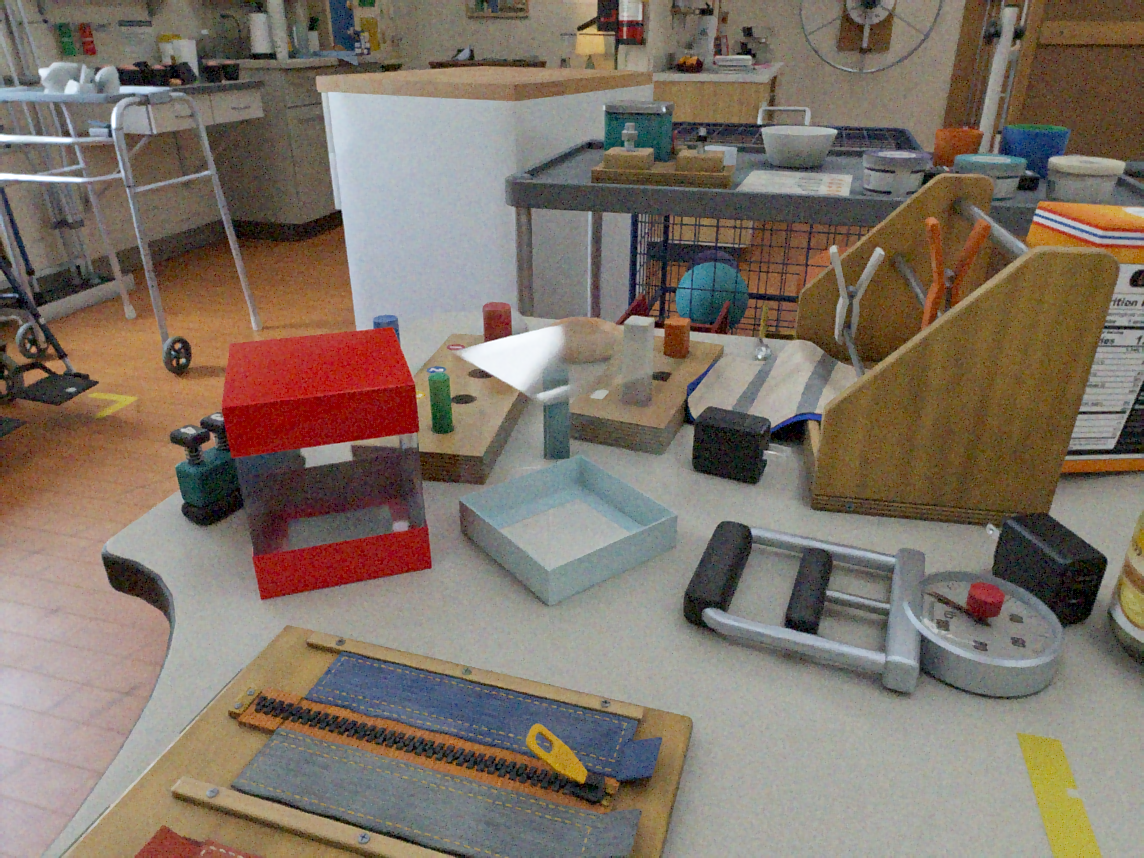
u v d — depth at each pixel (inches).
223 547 20.77
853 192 41.57
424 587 19.30
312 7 197.83
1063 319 19.08
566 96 84.46
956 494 21.42
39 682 57.70
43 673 58.50
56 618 63.93
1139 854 13.09
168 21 157.01
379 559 19.39
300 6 195.49
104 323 127.45
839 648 16.45
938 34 217.44
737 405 28.38
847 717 15.68
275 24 158.22
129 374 108.78
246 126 167.34
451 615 18.38
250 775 13.57
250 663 16.21
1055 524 18.48
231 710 14.87
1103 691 16.30
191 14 162.45
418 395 26.98
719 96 145.64
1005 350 19.62
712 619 17.36
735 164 48.65
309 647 16.62
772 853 13.10
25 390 91.71
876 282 29.77
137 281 148.46
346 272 154.02
